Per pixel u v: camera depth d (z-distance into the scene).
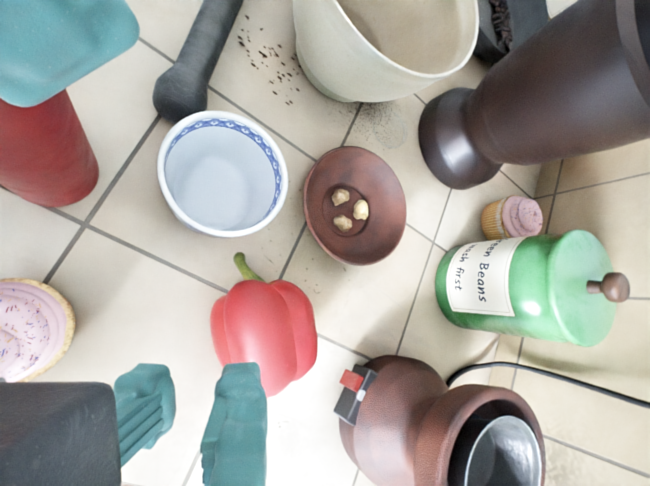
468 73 0.443
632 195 0.369
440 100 0.373
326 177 0.316
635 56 0.219
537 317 0.285
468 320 0.354
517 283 0.293
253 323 0.212
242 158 0.267
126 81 0.260
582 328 0.278
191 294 0.266
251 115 0.303
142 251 0.254
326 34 0.246
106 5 0.057
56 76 0.061
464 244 0.409
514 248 0.312
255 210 0.267
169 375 0.134
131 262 0.250
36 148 0.146
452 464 0.226
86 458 0.051
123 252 0.248
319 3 0.235
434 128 0.367
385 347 0.343
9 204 0.222
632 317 0.317
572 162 0.453
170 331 0.257
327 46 0.253
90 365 0.233
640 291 0.321
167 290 0.259
